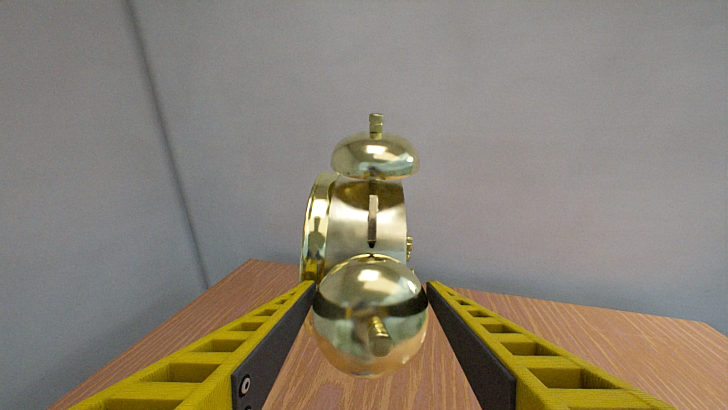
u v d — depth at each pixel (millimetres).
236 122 872
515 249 803
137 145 869
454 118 708
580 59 599
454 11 622
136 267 898
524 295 853
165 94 898
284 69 769
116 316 847
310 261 107
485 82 660
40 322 668
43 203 656
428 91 699
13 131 596
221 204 1021
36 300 657
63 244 701
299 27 717
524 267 817
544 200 730
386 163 103
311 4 689
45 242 665
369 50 697
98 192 770
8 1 573
